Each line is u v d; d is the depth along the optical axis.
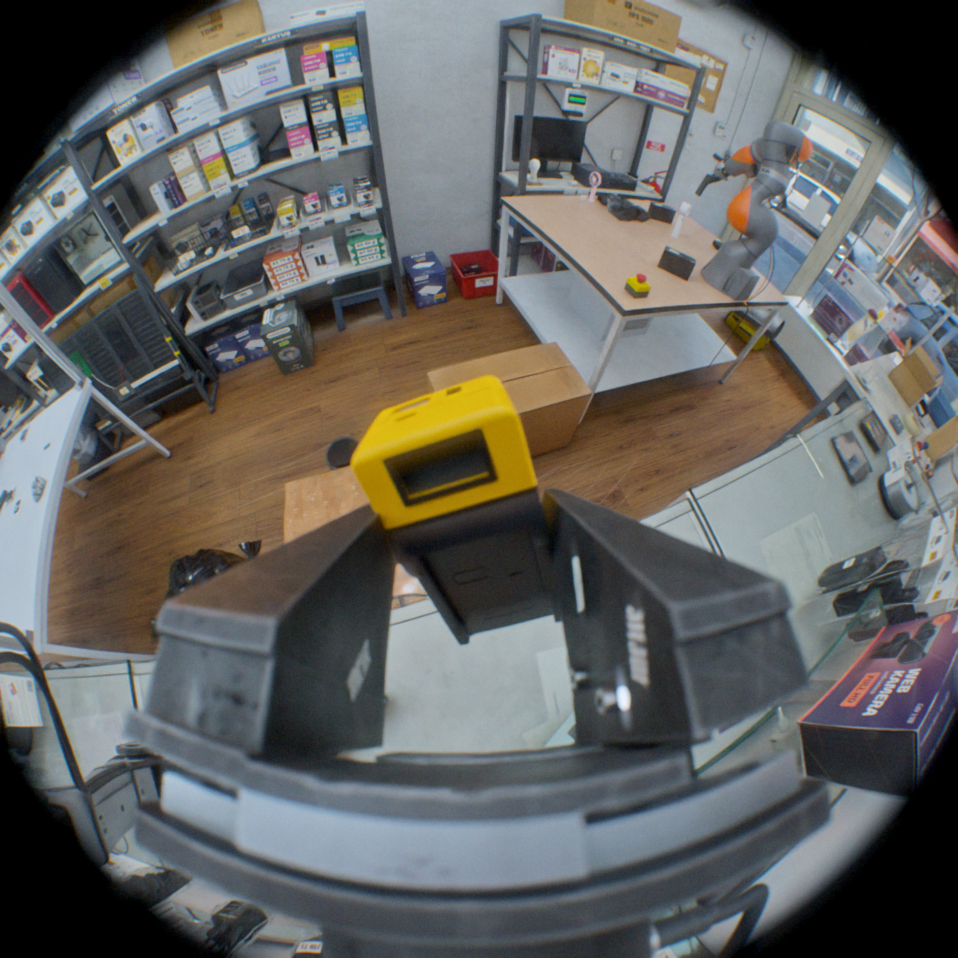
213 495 1.531
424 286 1.991
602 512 0.092
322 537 0.079
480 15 0.718
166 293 1.384
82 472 1.456
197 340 1.734
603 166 1.739
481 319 2.088
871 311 1.215
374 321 2.088
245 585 0.051
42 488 0.692
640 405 1.800
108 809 0.087
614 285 1.095
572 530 0.092
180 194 0.889
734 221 0.906
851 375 0.806
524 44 0.905
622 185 1.576
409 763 0.061
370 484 0.097
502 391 0.102
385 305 1.994
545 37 0.864
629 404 1.800
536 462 1.629
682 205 1.206
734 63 0.819
